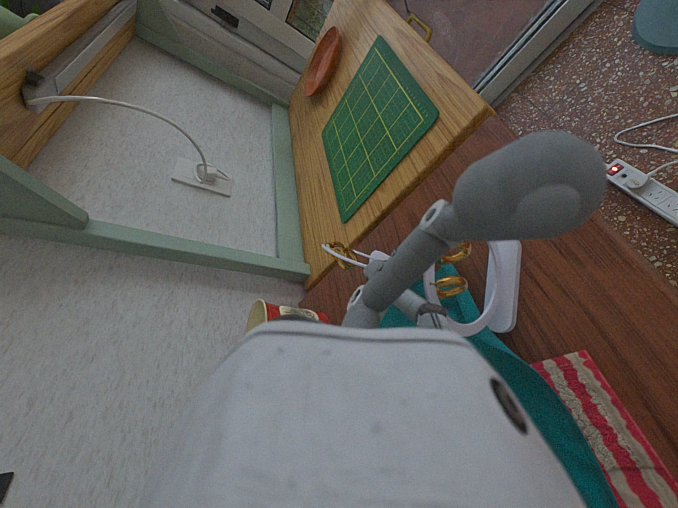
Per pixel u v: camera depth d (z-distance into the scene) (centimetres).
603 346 15.5
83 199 42.4
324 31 77.2
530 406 17.4
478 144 25.1
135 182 49.0
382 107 43.1
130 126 55.7
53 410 28.5
